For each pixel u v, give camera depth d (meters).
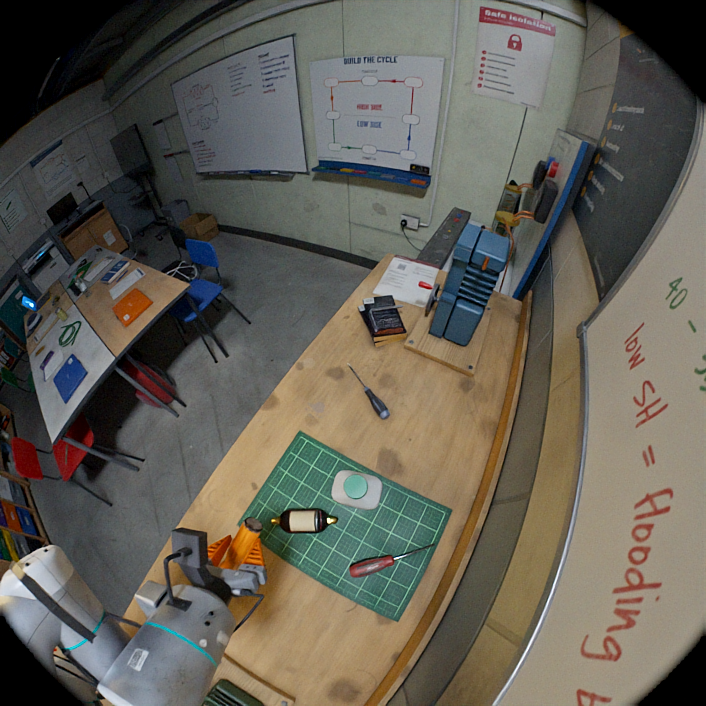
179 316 1.573
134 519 1.225
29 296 1.830
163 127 1.892
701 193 0.094
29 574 0.070
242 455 0.645
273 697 0.294
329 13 0.728
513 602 0.247
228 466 0.627
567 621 0.138
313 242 2.560
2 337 1.637
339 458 0.642
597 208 0.432
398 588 0.471
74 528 1.091
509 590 0.273
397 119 1.261
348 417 0.707
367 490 0.414
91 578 0.921
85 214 2.389
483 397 0.733
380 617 0.436
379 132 1.383
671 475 0.119
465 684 0.189
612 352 0.281
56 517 1.093
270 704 0.280
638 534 0.126
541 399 0.509
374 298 0.892
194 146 2.040
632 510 0.148
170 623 0.156
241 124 1.676
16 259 1.591
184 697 0.088
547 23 0.357
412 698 0.242
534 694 0.093
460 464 0.629
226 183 2.367
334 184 1.907
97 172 2.218
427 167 1.439
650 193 0.215
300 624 0.424
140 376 1.385
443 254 1.200
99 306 1.293
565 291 0.566
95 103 1.403
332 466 0.631
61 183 1.760
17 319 1.731
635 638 0.059
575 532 0.211
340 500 0.426
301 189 2.081
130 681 0.067
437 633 0.359
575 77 0.562
